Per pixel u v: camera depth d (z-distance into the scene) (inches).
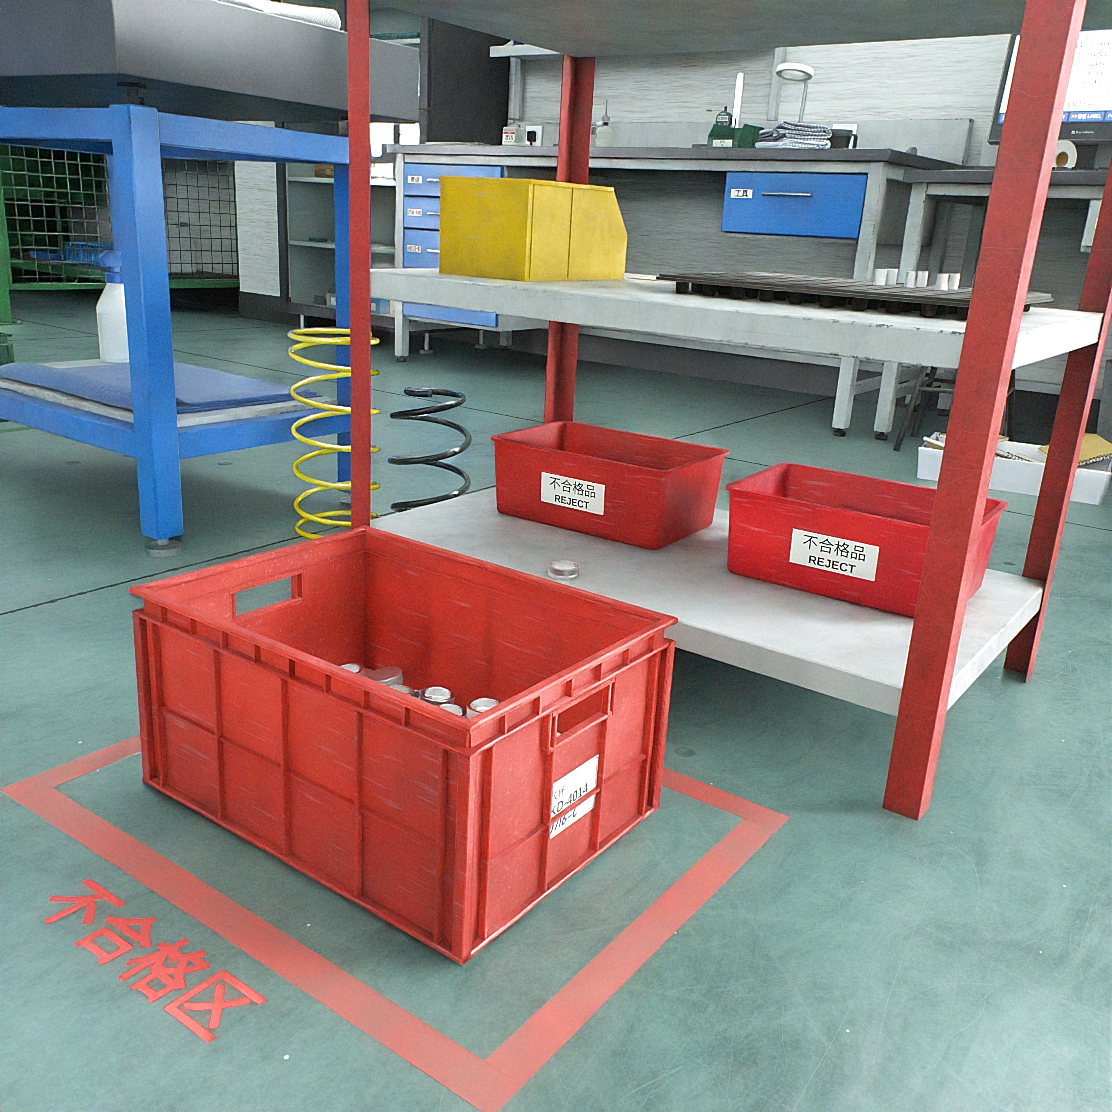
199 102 71.58
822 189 118.80
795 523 52.28
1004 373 38.23
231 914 35.38
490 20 55.94
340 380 80.56
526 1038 30.80
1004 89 124.21
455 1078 29.28
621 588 52.17
